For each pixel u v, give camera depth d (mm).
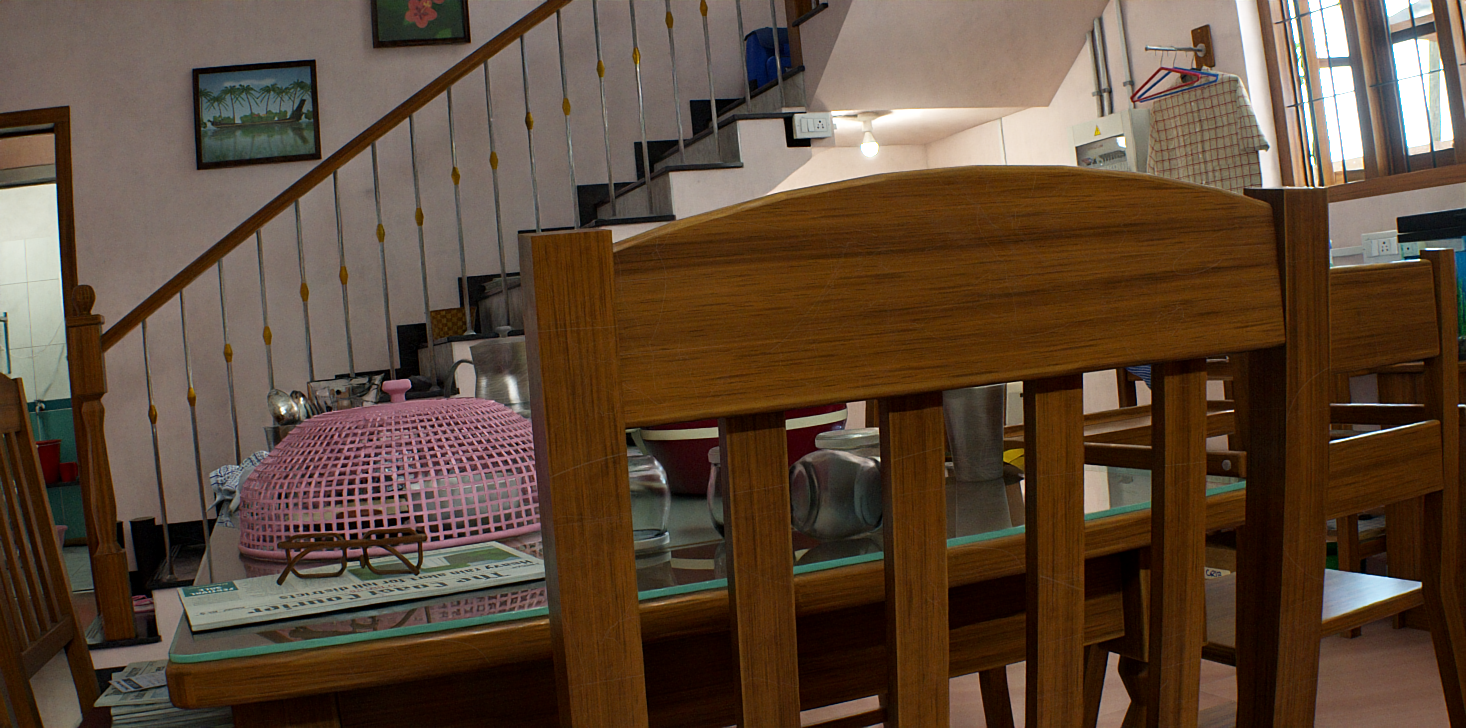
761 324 578
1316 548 694
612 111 5597
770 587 599
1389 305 1315
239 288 5045
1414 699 2591
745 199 4674
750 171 4683
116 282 4871
